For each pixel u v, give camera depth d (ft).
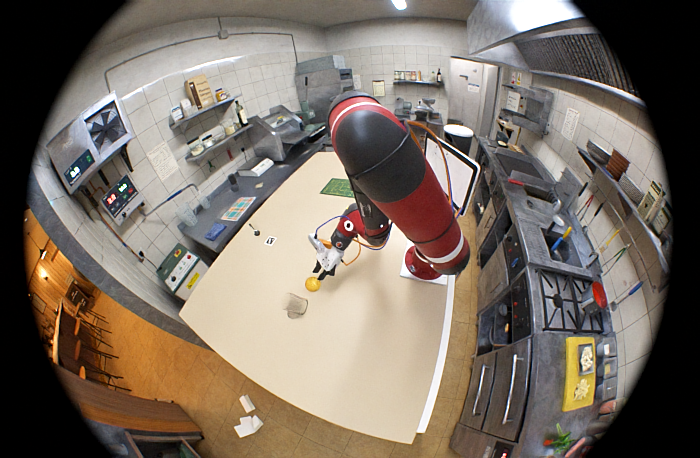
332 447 2.692
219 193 5.446
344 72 6.622
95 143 1.098
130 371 3.226
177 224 4.269
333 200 4.156
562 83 2.008
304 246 3.339
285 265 3.097
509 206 3.525
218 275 3.085
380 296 2.543
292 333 2.296
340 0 3.556
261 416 3.249
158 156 3.181
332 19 5.677
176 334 2.462
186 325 2.742
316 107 7.883
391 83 8.868
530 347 1.694
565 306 1.766
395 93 9.274
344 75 6.704
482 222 5.474
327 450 2.631
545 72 2.348
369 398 1.647
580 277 1.832
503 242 3.751
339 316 2.414
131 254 2.903
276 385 1.804
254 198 4.759
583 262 1.984
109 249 1.868
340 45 7.772
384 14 5.200
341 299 2.583
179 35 1.845
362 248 3.158
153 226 3.509
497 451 0.917
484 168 5.724
